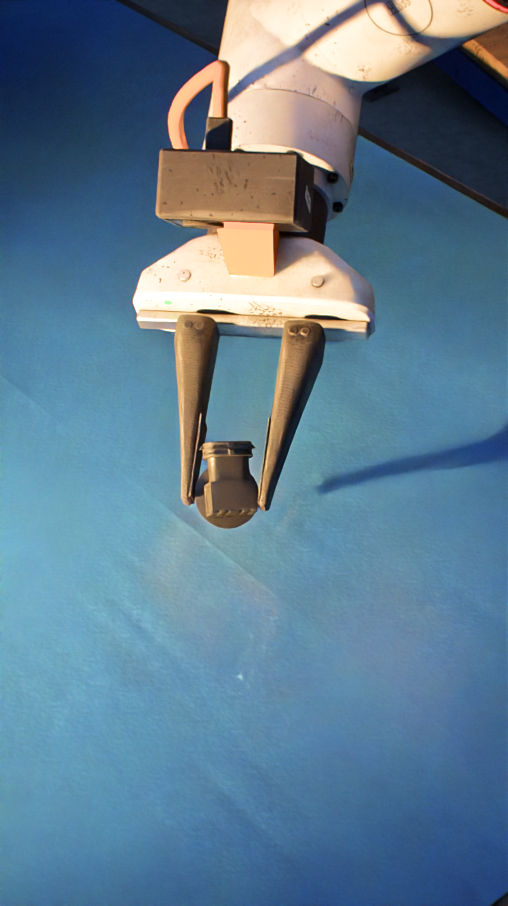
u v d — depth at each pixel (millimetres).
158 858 843
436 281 1162
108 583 974
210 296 975
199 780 877
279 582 972
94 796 871
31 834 854
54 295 1160
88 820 860
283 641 941
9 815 863
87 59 1376
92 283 1169
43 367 1108
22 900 827
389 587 968
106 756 888
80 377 1100
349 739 893
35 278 1174
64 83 1351
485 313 1137
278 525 1004
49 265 1184
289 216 898
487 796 865
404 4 959
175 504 1018
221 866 839
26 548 995
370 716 903
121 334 1130
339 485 1026
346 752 887
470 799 864
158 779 877
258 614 956
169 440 1057
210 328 977
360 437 1055
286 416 951
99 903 825
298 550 989
